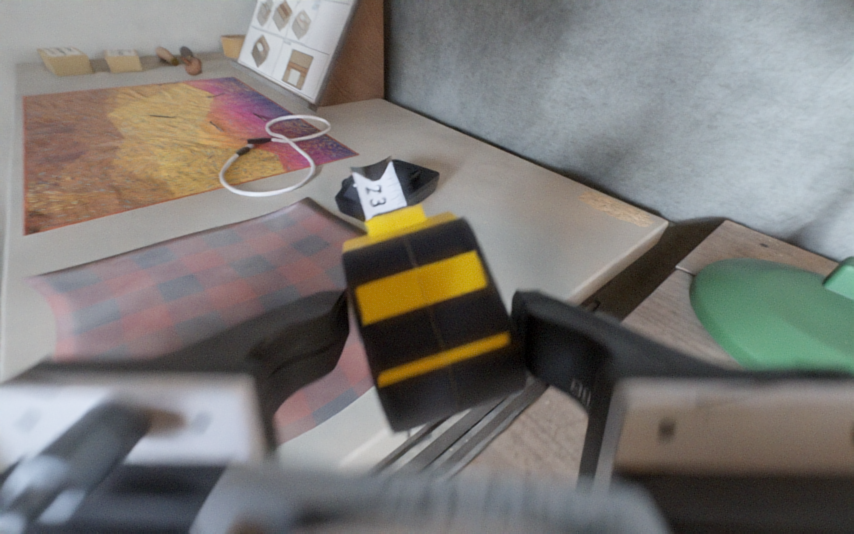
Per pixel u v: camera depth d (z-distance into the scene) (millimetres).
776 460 58
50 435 60
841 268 278
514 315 126
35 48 904
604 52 481
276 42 815
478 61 637
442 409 114
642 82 460
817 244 391
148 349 263
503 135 654
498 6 571
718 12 385
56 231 368
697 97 424
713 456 58
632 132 490
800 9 342
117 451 53
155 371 63
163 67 933
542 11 523
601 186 550
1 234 1040
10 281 310
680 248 497
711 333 276
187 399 57
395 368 108
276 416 229
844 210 367
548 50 536
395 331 112
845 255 378
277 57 805
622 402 56
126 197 425
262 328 100
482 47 620
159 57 983
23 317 281
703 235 470
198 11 1064
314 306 115
